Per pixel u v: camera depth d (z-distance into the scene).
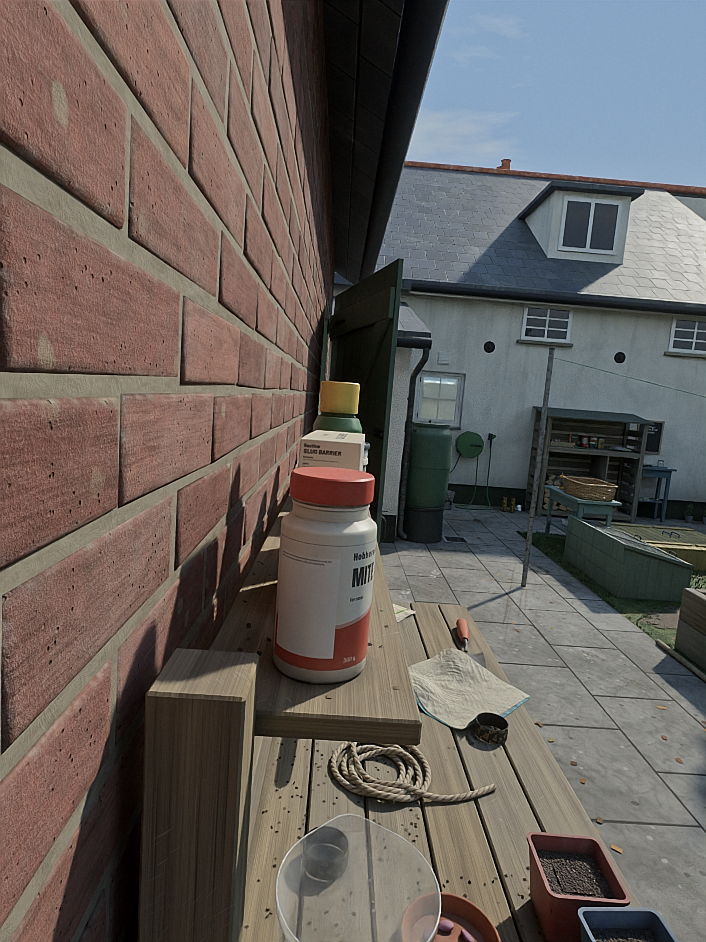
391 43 1.400
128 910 0.383
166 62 0.331
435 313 8.010
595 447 8.159
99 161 0.252
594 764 2.391
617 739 2.590
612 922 0.628
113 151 0.266
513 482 8.344
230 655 0.381
